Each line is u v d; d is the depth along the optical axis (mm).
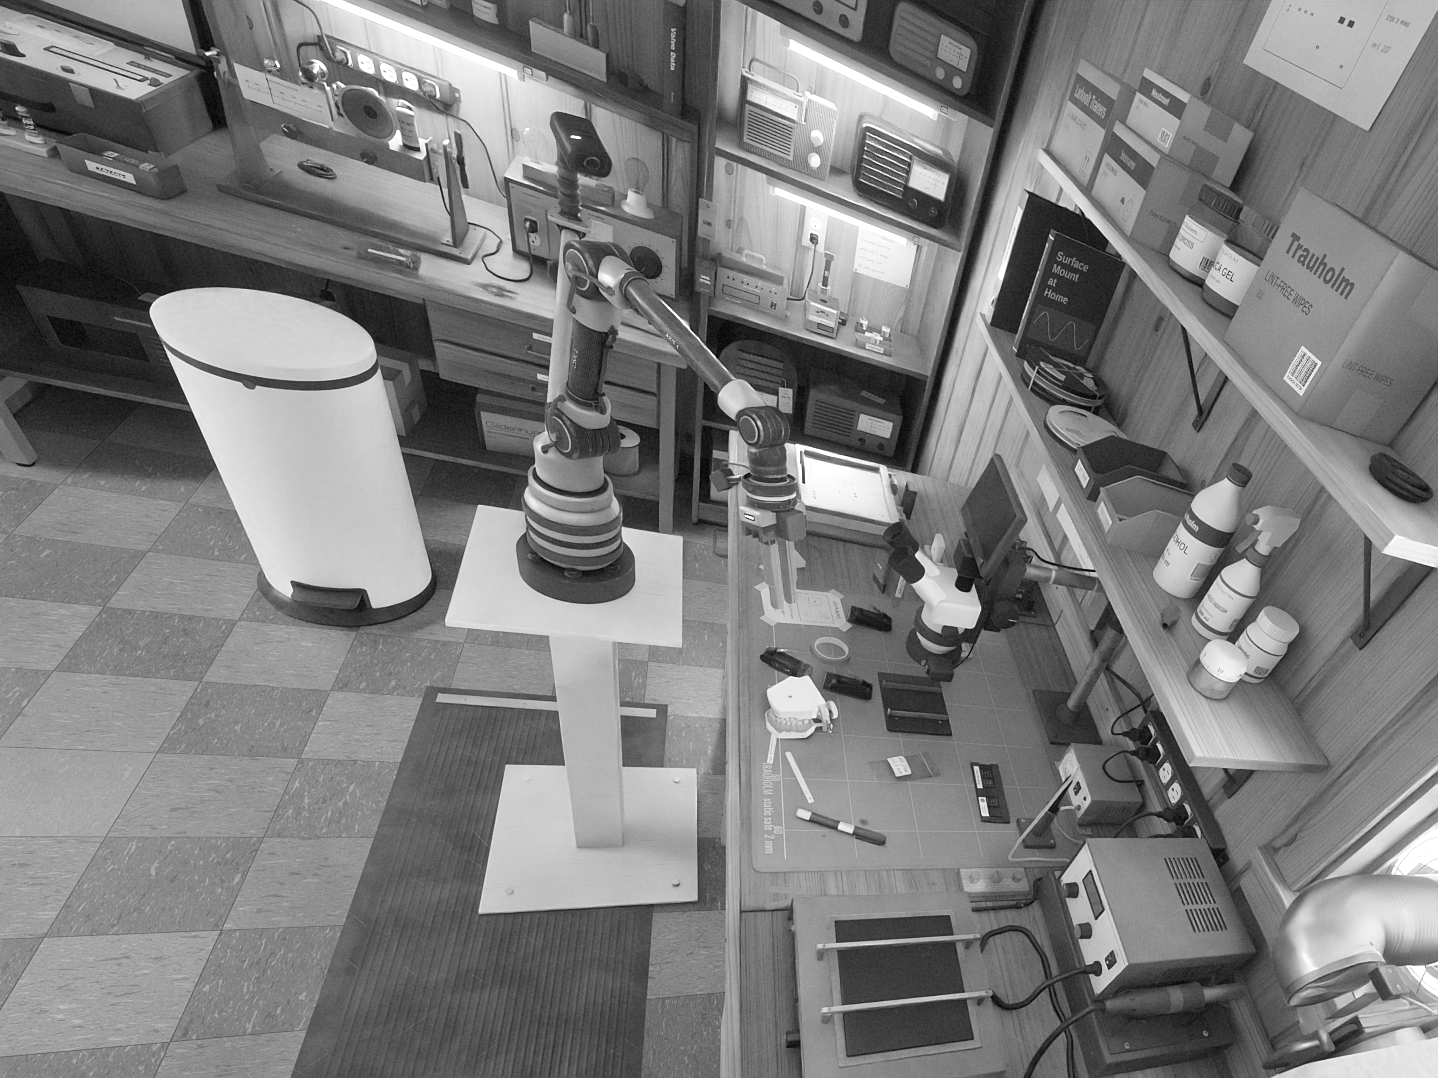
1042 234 1506
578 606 1266
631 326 2053
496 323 1922
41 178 1515
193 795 1578
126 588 1807
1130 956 938
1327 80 1039
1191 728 905
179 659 1748
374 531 1892
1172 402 1350
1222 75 1259
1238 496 1021
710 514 2815
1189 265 1096
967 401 2400
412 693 1923
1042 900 1152
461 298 1844
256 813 1603
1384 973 653
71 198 1547
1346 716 962
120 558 1850
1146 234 1159
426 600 2115
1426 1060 616
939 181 2241
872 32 2156
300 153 1963
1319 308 796
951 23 2071
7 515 1808
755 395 912
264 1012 1394
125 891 1429
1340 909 715
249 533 1831
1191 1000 956
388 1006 1471
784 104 2035
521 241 2024
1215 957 1000
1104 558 1108
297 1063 1365
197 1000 1367
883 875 1083
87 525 1871
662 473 2345
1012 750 1364
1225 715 956
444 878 1663
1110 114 1243
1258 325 877
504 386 2036
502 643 2130
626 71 2040
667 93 2015
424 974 1530
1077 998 1038
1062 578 1187
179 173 1644
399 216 1921
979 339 2321
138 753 1589
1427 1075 606
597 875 1789
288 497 1738
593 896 1754
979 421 2289
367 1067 1398
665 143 2222
